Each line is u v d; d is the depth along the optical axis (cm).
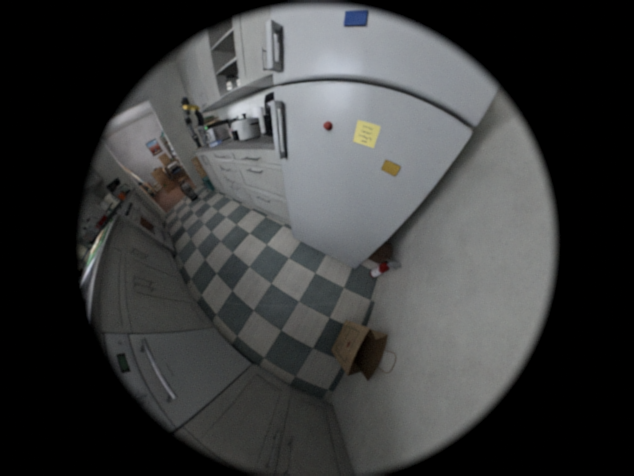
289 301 90.1
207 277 89.2
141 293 21.1
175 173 153.2
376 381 32.7
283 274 102.2
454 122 9.3
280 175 69.7
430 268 47.8
